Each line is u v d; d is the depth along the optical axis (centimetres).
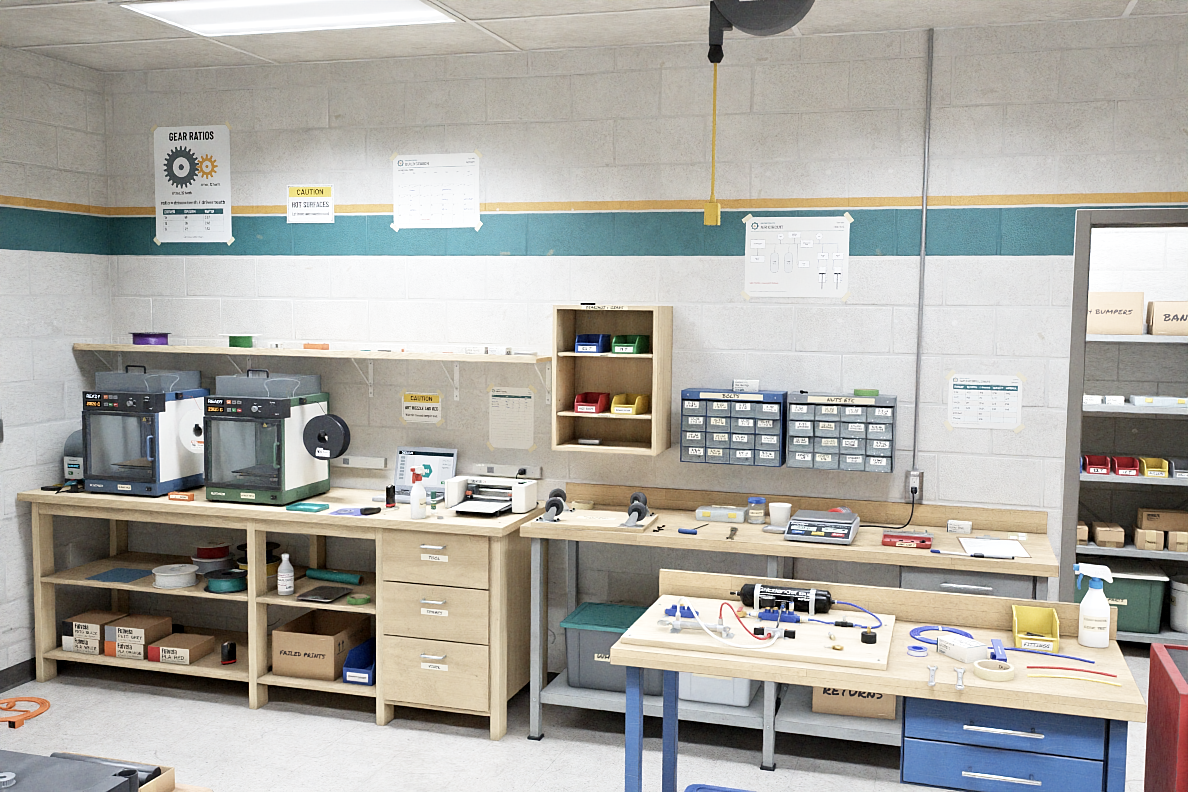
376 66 535.1
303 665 509.5
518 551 501.6
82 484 543.5
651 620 326.1
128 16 460.0
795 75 480.3
